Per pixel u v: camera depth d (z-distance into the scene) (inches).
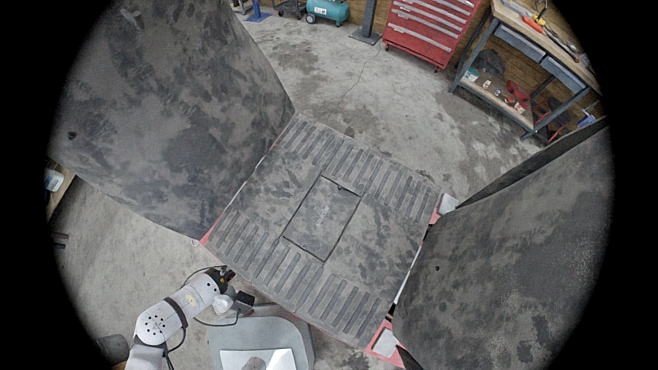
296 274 14.00
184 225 12.61
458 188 50.82
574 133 5.30
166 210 11.01
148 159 9.00
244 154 15.18
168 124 9.33
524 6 36.66
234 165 14.68
